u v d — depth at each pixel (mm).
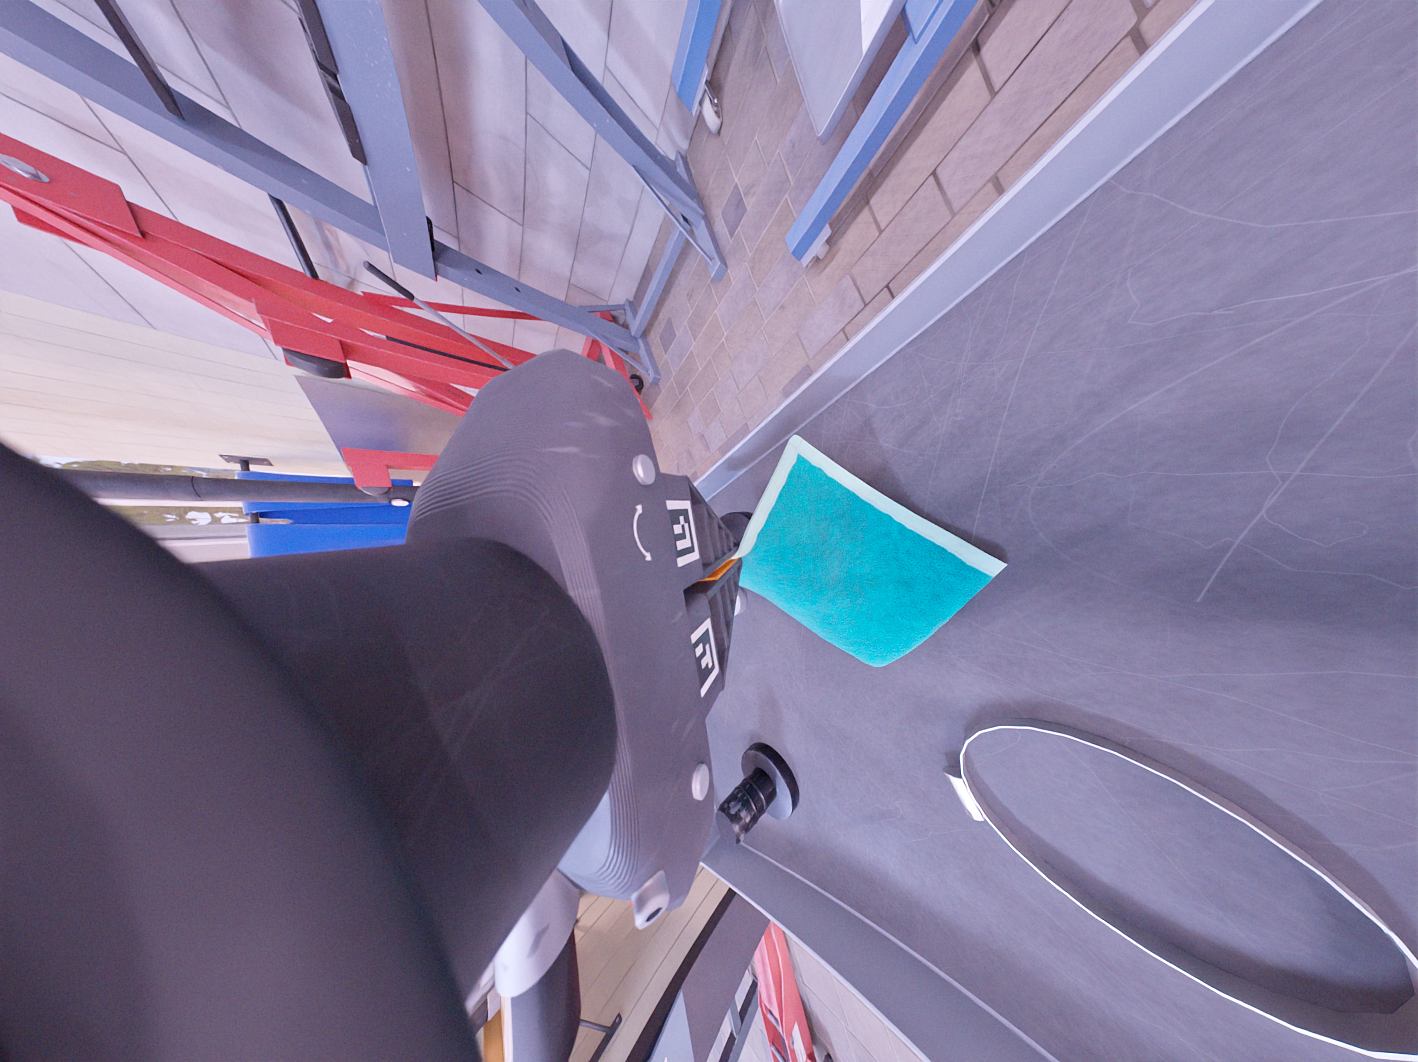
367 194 1194
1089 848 167
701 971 1058
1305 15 125
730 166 1166
